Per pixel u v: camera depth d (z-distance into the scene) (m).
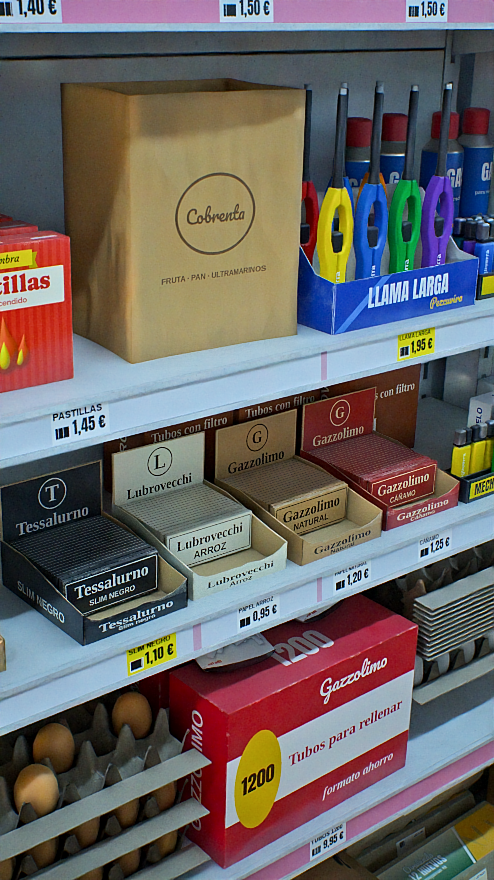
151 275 1.061
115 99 1.021
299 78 1.436
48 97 1.232
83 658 1.073
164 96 1.014
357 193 1.318
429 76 1.574
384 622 1.385
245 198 1.097
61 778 1.193
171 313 1.091
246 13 0.967
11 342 0.980
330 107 1.481
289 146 1.102
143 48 1.286
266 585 1.211
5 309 0.967
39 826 1.119
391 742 1.418
